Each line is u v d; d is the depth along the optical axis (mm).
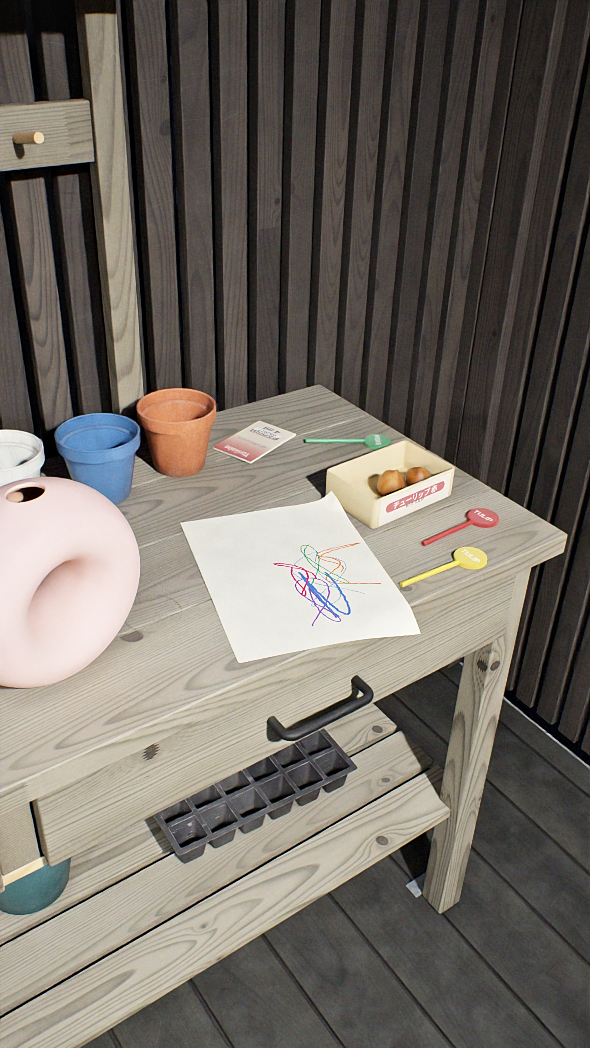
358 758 1566
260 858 1392
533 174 1534
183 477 1266
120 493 1191
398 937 1577
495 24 1456
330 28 1291
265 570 1086
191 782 975
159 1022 1442
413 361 1739
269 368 1521
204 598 1039
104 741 853
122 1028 1433
